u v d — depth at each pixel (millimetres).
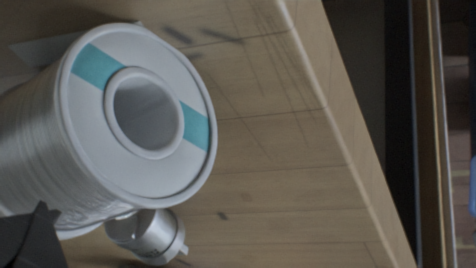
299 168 245
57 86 151
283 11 167
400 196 746
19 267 99
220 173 258
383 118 895
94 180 151
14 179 172
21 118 166
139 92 182
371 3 1033
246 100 206
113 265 397
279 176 254
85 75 158
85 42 160
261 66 189
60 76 151
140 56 175
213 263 367
